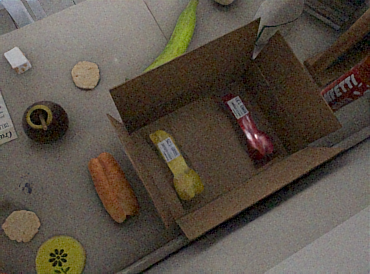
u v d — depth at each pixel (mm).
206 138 750
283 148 759
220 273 330
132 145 604
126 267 672
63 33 782
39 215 690
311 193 473
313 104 600
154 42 796
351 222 101
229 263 348
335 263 79
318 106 591
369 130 714
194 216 592
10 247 672
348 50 698
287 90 644
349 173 462
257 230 431
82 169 717
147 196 716
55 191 703
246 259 327
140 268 617
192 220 577
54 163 715
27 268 666
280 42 605
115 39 789
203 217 564
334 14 807
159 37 800
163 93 630
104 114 748
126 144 549
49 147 722
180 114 757
